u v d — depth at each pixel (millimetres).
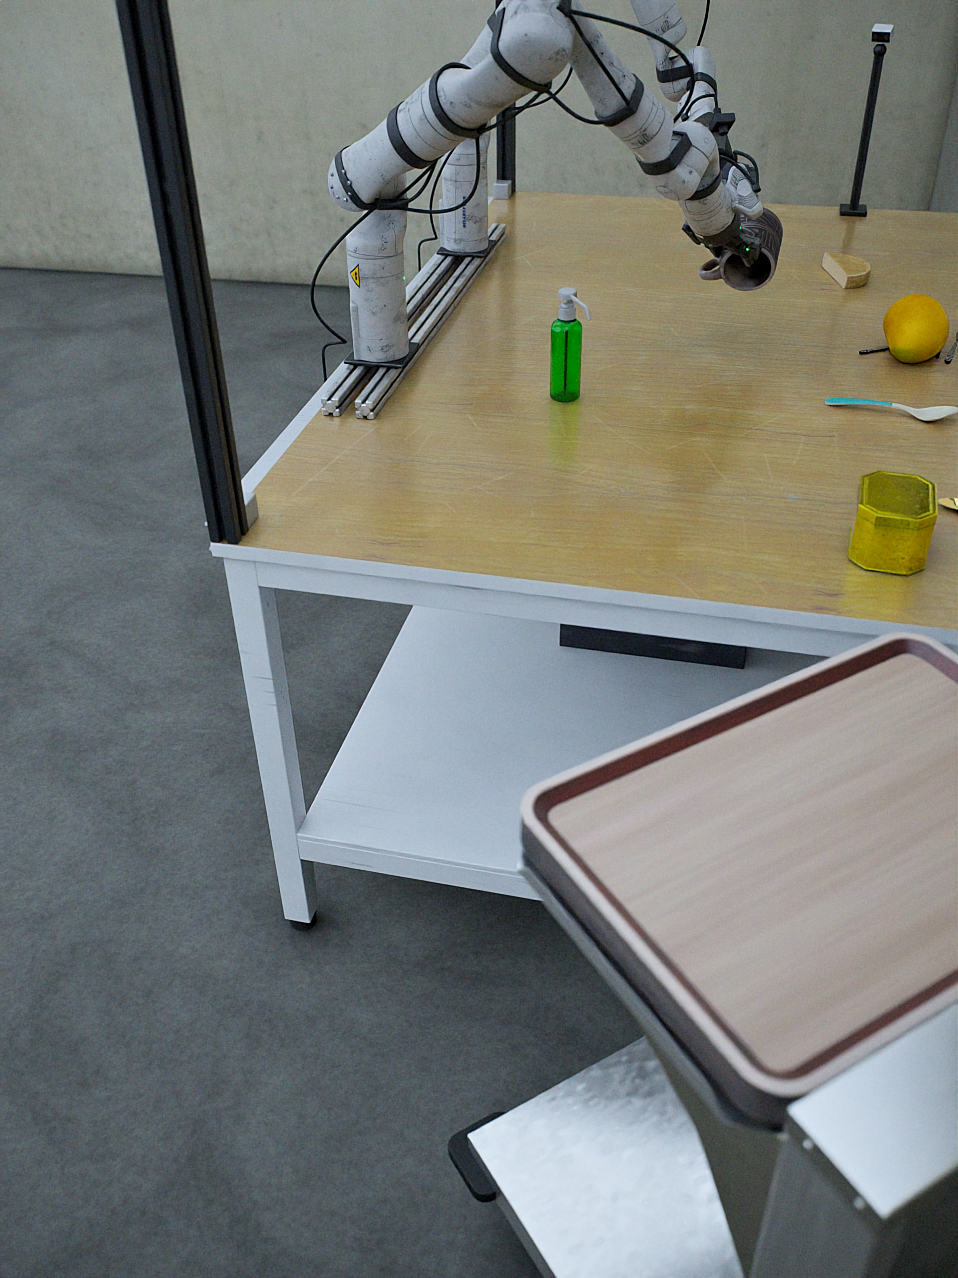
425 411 1867
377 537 1550
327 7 4071
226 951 1971
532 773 1967
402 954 1960
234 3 4126
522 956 1953
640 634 2200
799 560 1487
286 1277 1534
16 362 4079
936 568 1467
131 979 1927
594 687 2154
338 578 1543
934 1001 882
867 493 1462
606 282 2349
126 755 2382
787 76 3898
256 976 1928
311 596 2848
